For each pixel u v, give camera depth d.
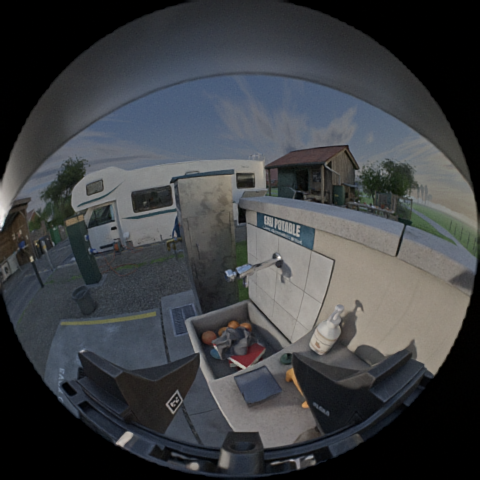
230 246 1.106
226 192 0.983
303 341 0.371
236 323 0.794
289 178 7.869
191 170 3.701
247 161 4.317
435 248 0.094
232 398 0.222
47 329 0.530
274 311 0.653
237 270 0.492
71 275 1.962
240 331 0.704
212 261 1.077
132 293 1.772
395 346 0.149
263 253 0.657
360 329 0.266
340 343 0.323
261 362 0.325
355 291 0.291
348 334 0.301
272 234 0.573
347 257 0.310
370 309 0.246
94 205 2.743
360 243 0.256
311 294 0.433
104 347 0.838
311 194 6.929
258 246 0.683
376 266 0.236
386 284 0.210
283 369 0.292
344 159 5.814
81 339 0.778
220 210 1.001
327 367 0.052
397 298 0.179
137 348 0.969
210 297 1.155
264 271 0.676
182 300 1.714
